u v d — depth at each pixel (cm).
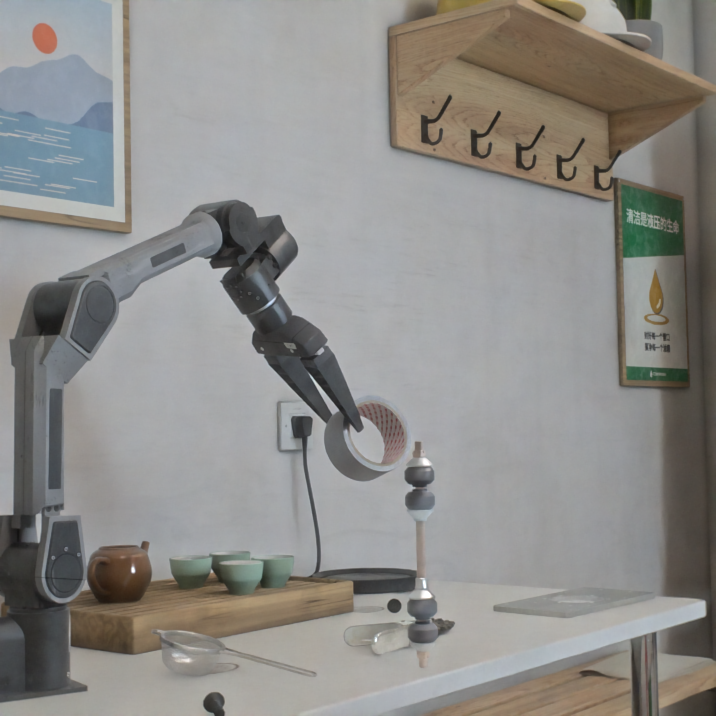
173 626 159.7
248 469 221.8
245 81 225.5
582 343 313.9
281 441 227.4
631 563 328.5
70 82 193.8
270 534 225.3
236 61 224.0
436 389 265.8
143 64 207.2
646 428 338.3
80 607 168.5
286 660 149.3
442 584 216.6
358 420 169.9
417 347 261.4
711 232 367.2
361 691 131.1
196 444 212.6
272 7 231.9
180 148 212.7
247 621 169.8
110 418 198.7
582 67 283.0
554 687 277.0
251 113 226.4
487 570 277.4
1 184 183.4
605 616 177.9
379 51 255.9
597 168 319.1
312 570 233.5
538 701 263.5
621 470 326.5
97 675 142.4
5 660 131.0
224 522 216.8
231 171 221.8
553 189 306.4
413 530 257.6
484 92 281.2
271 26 231.4
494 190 286.3
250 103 226.3
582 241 316.2
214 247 157.3
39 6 189.9
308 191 237.3
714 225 366.7
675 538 348.6
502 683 280.0
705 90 305.0
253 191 225.9
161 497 206.1
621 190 330.2
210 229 156.4
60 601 132.7
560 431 303.9
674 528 348.4
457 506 269.8
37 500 133.6
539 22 250.5
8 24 185.5
